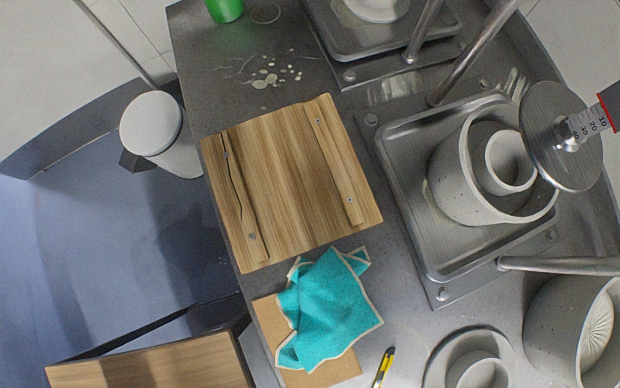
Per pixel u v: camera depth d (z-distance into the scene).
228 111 0.499
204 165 0.483
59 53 0.784
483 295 0.444
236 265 0.456
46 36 0.684
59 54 0.788
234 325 0.465
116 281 1.282
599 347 0.343
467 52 0.333
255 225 0.436
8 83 0.733
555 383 0.409
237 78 0.510
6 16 0.505
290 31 0.526
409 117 0.452
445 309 0.441
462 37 0.511
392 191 0.448
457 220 0.437
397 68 0.498
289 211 0.451
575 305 0.333
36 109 0.949
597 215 0.455
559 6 0.380
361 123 0.480
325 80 0.507
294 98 0.501
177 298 1.271
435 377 0.411
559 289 0.392
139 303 1.266
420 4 0.523
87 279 1.282
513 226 0.448
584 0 0.320
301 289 0.411
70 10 0.658
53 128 1.120
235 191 0.443
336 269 0.423
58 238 1.317
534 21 0.458
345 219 0.449
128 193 1.354
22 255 1.299
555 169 0.234
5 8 0.478
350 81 0.493
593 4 0.306
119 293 1.272
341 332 0.413
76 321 1.243
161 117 0.953
